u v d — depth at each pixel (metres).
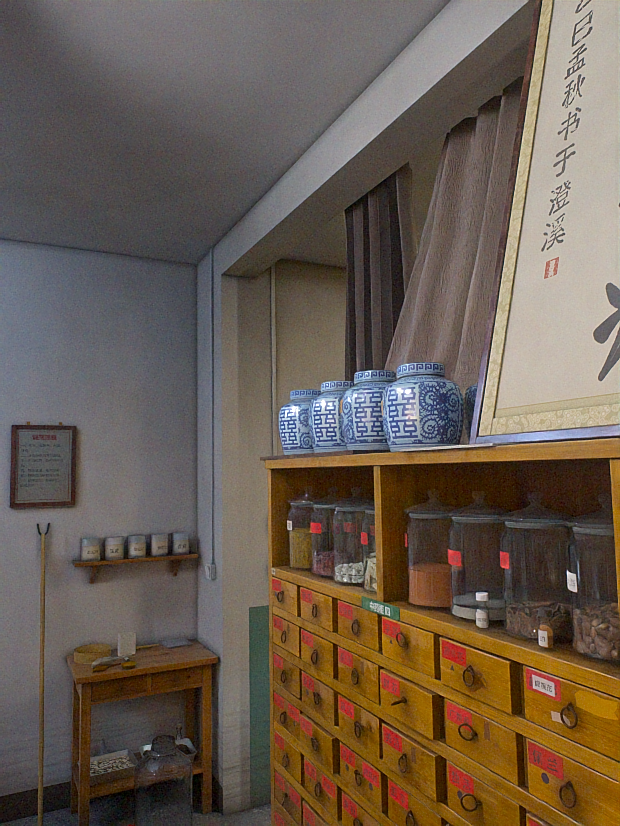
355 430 1.520
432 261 2.190
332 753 1.493
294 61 2.149
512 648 1.001
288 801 1.723
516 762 0.988
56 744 3.595
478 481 1.478
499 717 1.023
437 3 1.893
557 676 0.925
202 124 2.527
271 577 1.857
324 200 2.762
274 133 2.603
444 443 1.343
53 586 3.662
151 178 2.981
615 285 1.035
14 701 3.522
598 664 0.893
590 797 0.866
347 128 2.428
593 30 1.251
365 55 2.124
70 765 3.617
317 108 2.429
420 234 3.584
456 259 2.081
